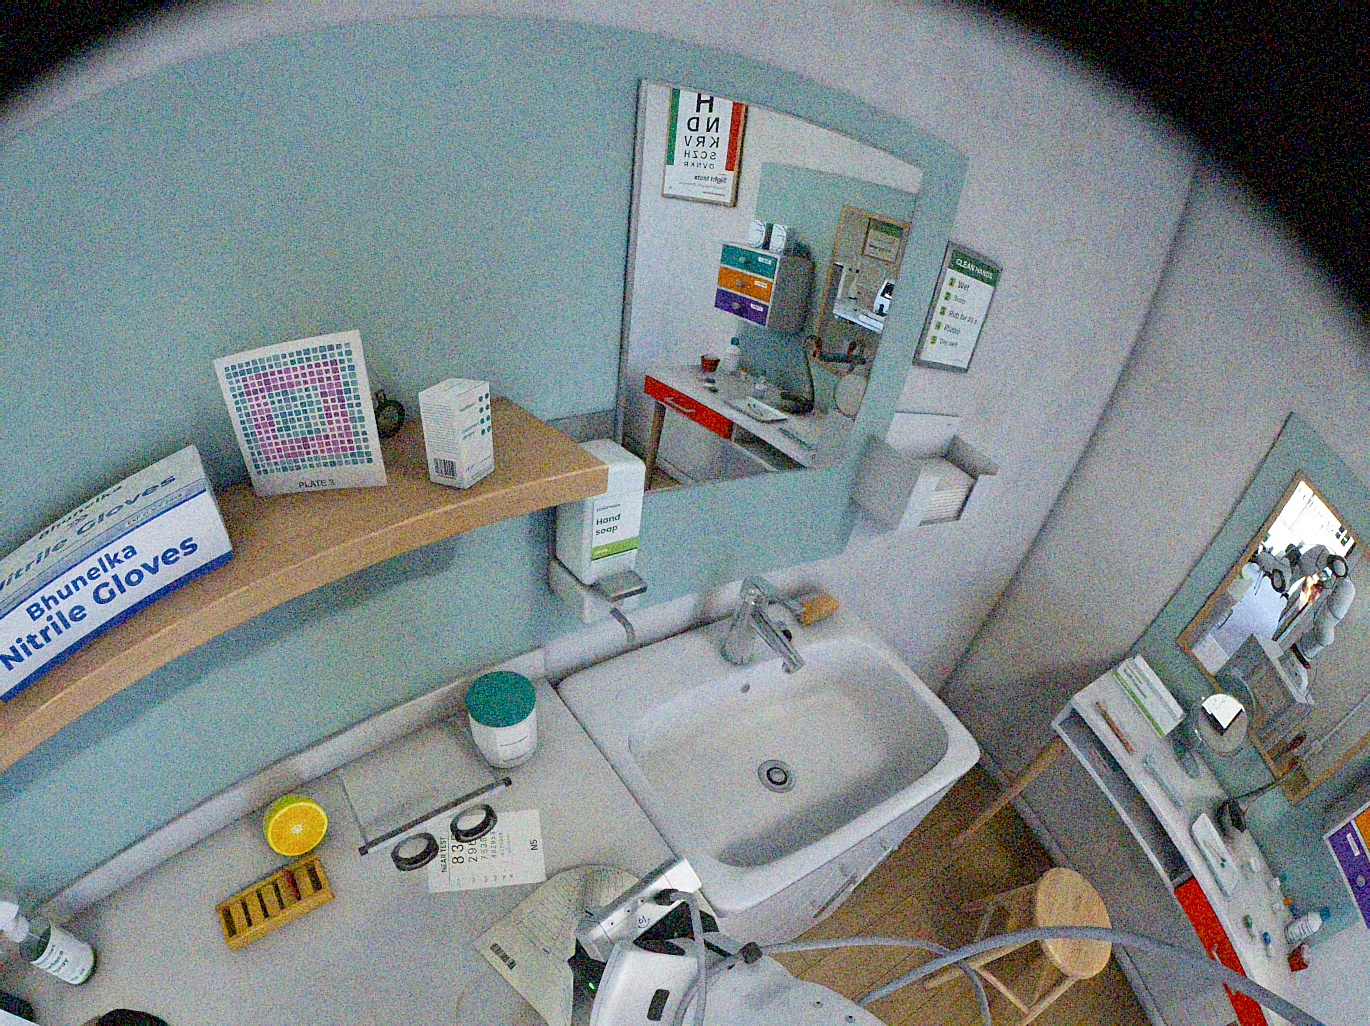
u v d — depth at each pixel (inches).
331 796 30.83
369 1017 26.14
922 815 41.33
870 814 32.13
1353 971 26.12
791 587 39.35
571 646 34.30
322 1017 26.04
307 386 11.93
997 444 32.91
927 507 30.57
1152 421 27.91
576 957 18.96
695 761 39.53
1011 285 18.08
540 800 30.91
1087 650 51.35
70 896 26.14
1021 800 70.90
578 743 32.44
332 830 29.99
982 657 66.84
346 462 14.44
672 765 39.15
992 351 23.52
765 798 38.74
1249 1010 32.46
